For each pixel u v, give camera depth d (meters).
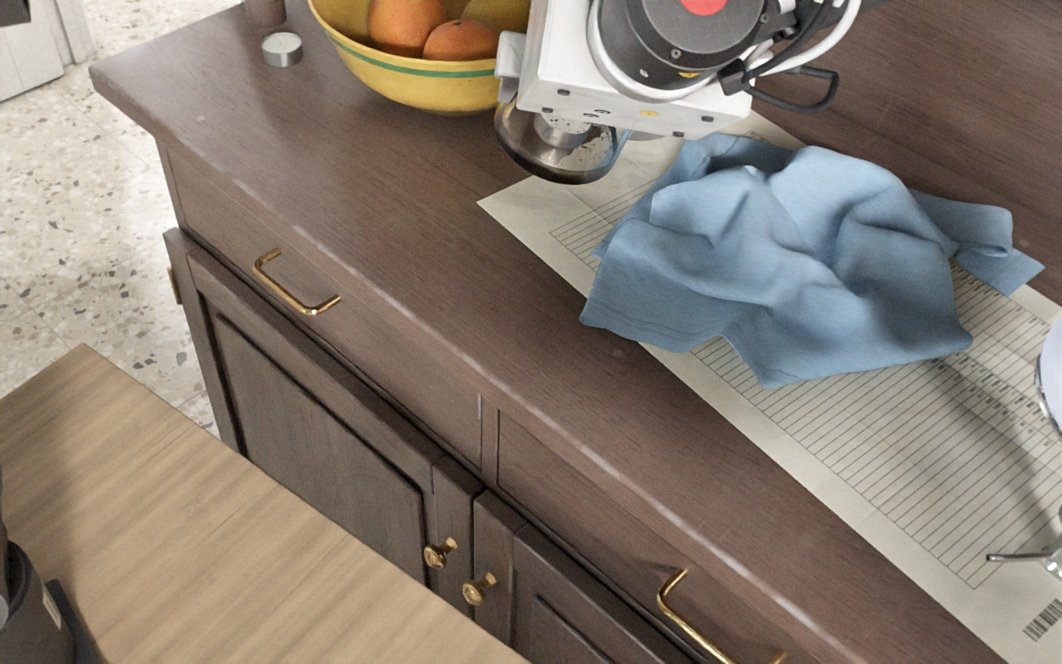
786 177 0.842
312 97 0.989
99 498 0.647
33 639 0.521
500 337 0.782
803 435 0.724
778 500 0.687
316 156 0.927
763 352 0.772
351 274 0.831
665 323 0.791
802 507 0.684
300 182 0.901
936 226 0.843
